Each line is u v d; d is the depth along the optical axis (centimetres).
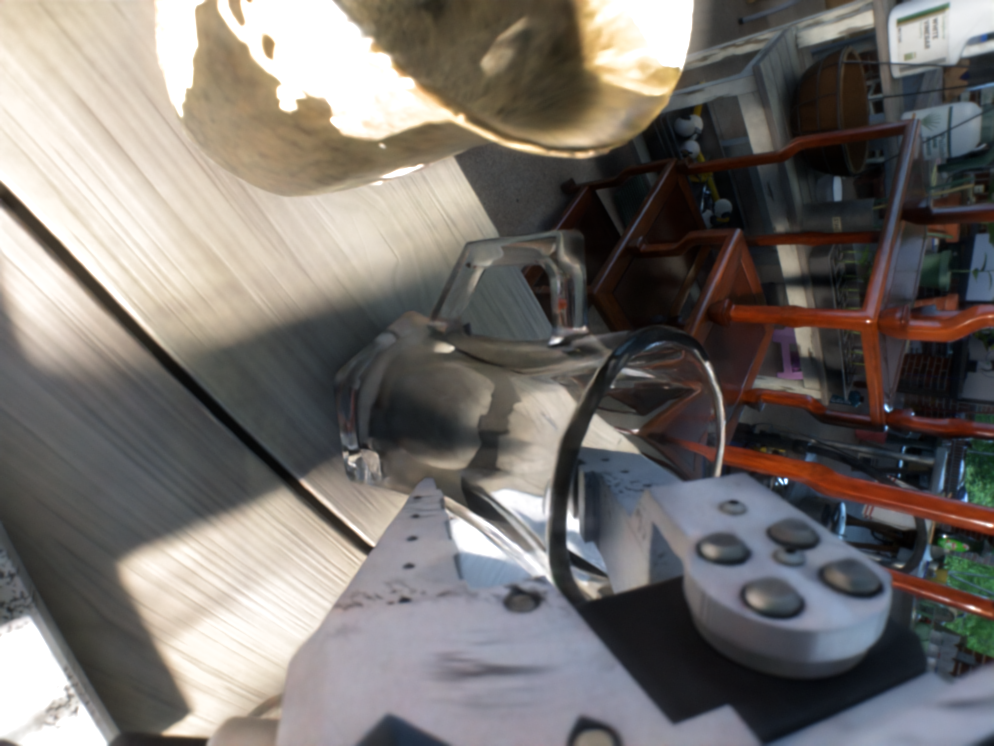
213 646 14.6
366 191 16.6
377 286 17.3
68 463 11.7
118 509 12.6
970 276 320.5
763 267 249.3
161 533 13.4
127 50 11.4
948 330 55.2
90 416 12.0
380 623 5.4
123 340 12.4
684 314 198.3
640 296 111.5
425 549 8.3
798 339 142.4
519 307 21.7
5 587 10.2
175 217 12.9
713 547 5.5
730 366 89.7
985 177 360.5
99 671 12.5
